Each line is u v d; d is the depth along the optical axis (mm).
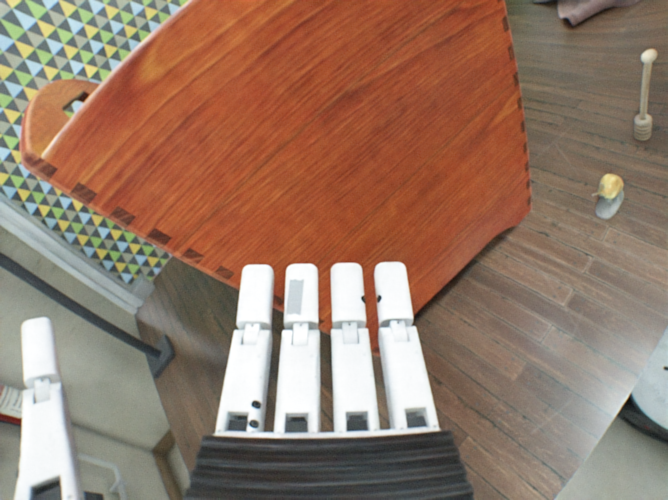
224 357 539
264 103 193
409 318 158
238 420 123
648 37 422
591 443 241
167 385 577
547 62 512
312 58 190
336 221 265
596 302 302
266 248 248
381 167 257
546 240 368
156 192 190
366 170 252
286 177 226
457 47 228
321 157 230
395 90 227
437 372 360
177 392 554
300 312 158
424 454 94
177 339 631
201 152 191
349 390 130
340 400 127
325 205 252
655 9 443
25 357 113
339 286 165
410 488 84
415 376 135
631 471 697
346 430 123
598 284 310
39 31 501
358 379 134
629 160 349
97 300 1200
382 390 381
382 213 283
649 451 698
